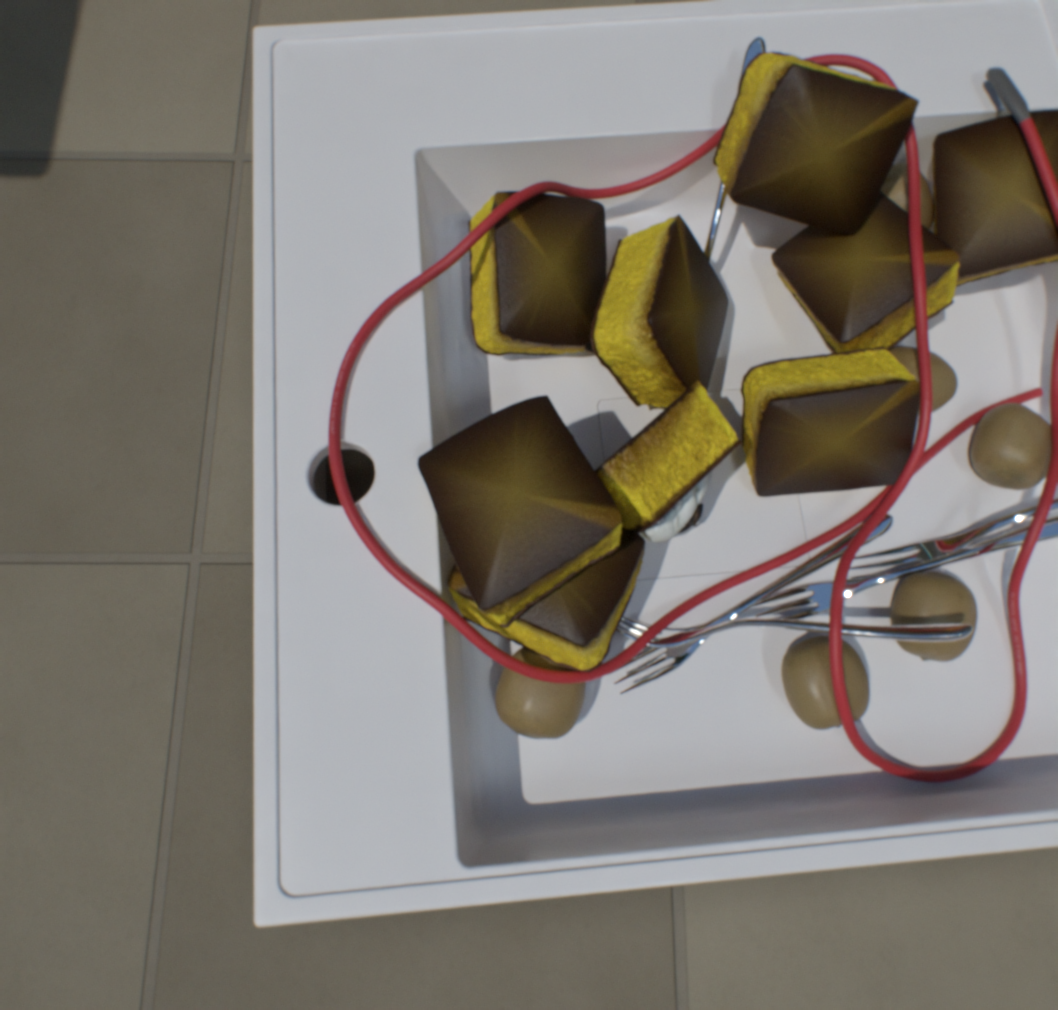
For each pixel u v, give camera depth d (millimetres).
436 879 385
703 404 435
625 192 522
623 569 435
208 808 496
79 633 522
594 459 517
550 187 483
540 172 519
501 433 413
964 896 491
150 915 481
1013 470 484
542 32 512
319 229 474
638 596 495
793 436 464
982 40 517
